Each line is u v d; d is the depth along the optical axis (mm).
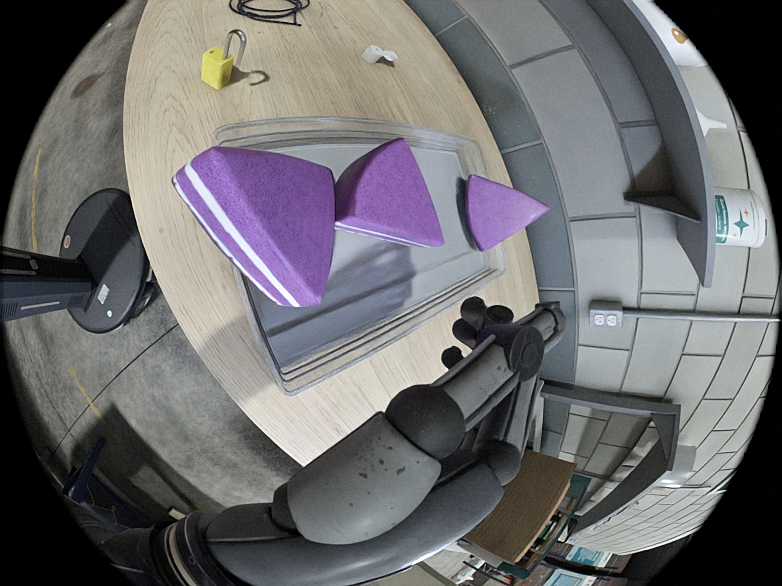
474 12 251
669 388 305
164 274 145
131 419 502
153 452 542
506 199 310
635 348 412
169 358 701
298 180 142
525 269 550
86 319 298
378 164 203
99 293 349
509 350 58
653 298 330
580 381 623
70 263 204
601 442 608
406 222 231
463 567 3374
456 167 369
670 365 302
